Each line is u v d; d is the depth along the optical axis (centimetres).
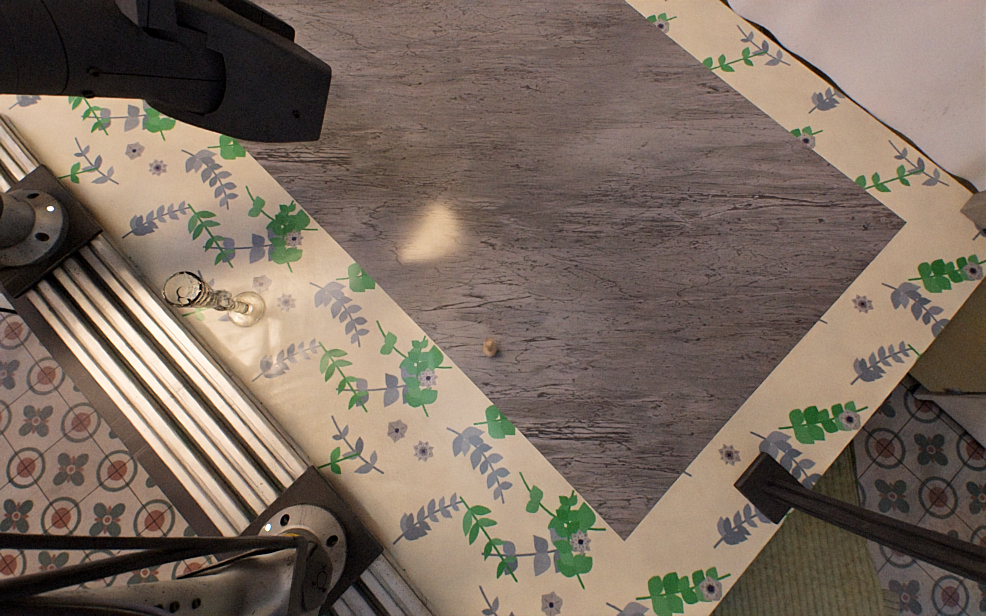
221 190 62.0
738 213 61.2
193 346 54.5
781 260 59.8
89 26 24.9
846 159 62.9
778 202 61.5
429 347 57.5
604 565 52.3
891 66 58.5
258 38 30.1
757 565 127.7
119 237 60.5
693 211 61.3
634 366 56.9
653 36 66.9
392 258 59.9
